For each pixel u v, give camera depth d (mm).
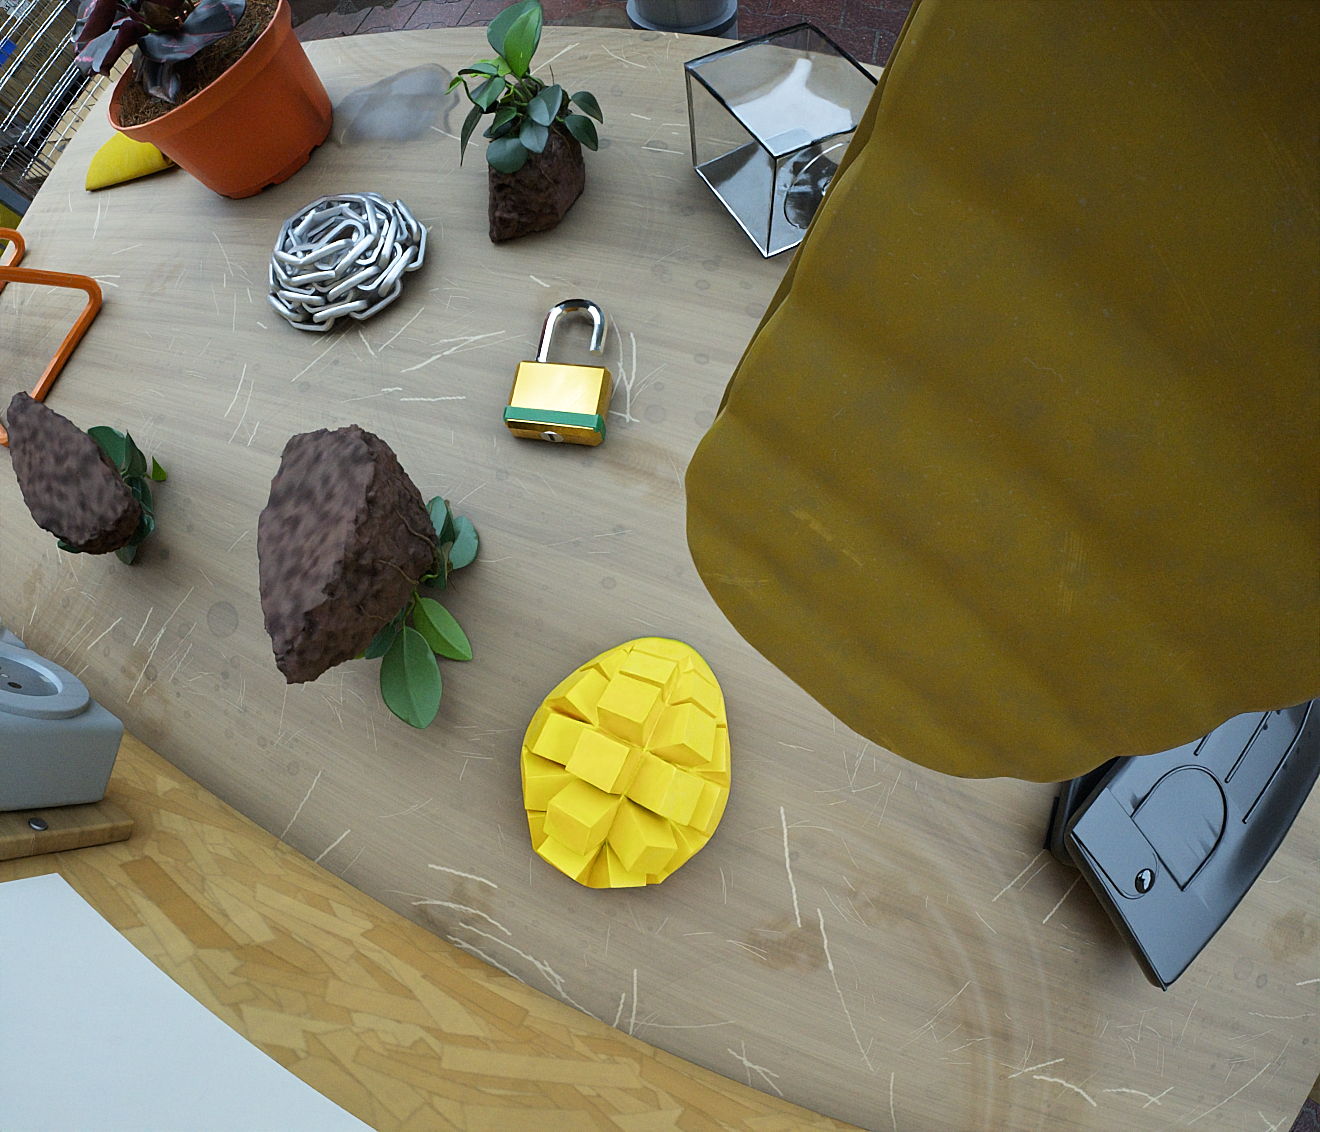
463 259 356
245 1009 191
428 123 386
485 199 359
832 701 120
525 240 345
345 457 264
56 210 544
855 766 250
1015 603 73
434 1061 202
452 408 343
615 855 261
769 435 90
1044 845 211
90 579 421
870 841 243
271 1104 153
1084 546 61
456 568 313
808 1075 231
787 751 262
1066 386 51
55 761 228
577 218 336
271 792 345
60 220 535
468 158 369
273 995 205
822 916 244
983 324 54
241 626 368
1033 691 80
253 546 373
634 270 319
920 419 69
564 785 271
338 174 405
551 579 310
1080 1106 176
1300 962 140
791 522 97
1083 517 59
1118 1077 171
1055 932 202
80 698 251
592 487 310
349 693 337
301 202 412
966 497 70
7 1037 129
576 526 310
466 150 371
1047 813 214
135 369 440
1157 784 173
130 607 402
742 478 99
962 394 62
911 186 51
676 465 298
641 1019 262
